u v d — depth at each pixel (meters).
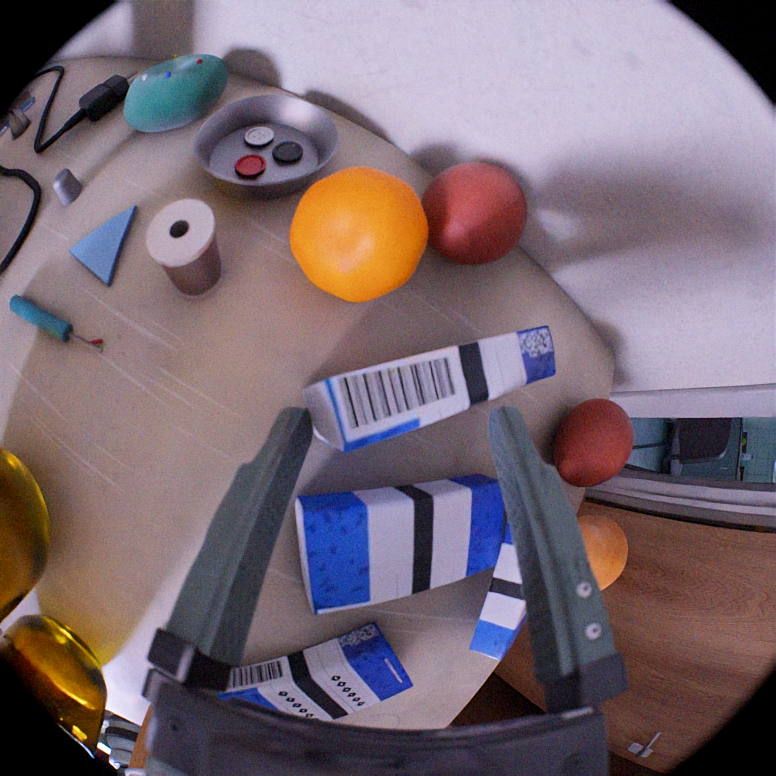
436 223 0.134
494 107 0.115
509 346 0.121
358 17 0.074
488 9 0.054
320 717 0.103
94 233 0.089
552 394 0.210
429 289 0.170
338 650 0.125
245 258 0.130
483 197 0.121
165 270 0.090
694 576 0.504
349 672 0.114
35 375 0.078
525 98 0.100
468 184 0.121
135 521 0.101
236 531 0.070
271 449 0.098
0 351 0.062
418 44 0.088
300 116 0.128
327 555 0.116
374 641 0.129
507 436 0.100
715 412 0.212
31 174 0.053
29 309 0.069
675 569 0.587
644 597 0.629
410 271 0.119
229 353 0.126
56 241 0.079
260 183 0.111
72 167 0.074
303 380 0.140
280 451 0.098
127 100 0.065
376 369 0.097
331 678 0.109
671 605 0.517
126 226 0.098
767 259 0.068
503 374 0.119
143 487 0.105
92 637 0.070
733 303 0.117
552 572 0.057
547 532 0.066
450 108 0.127
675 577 0.569
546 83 0.085
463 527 0.144
